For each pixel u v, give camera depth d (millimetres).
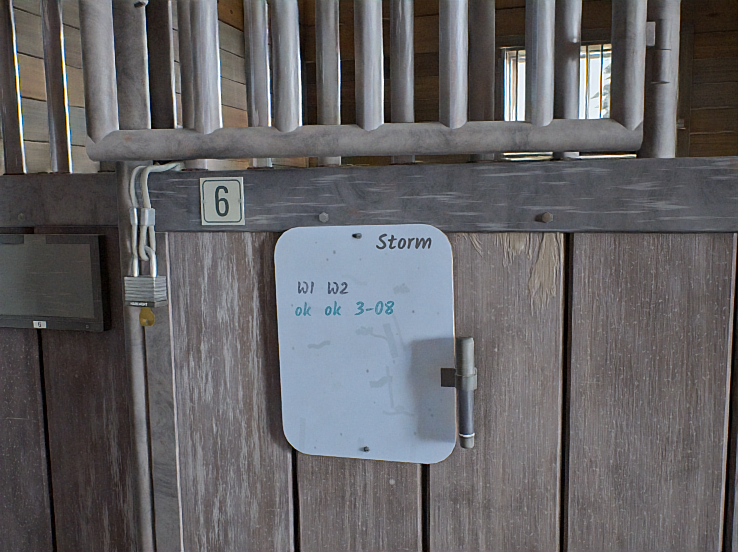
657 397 718
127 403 985
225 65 3486
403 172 760
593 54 4185
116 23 841
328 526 844
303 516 852
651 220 693
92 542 1033
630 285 712
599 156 4214
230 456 872
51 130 970
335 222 789
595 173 703
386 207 770
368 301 787
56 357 1011
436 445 784
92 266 953
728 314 689
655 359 714
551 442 754
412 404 786
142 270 872
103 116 692
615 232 708
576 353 735
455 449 786
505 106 4169
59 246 974
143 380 893
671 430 717
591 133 647
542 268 735
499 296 752
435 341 770
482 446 777
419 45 4299
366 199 776
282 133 677
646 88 689
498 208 735
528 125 655
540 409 753
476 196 740
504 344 756
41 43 2279
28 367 1024
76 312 979
